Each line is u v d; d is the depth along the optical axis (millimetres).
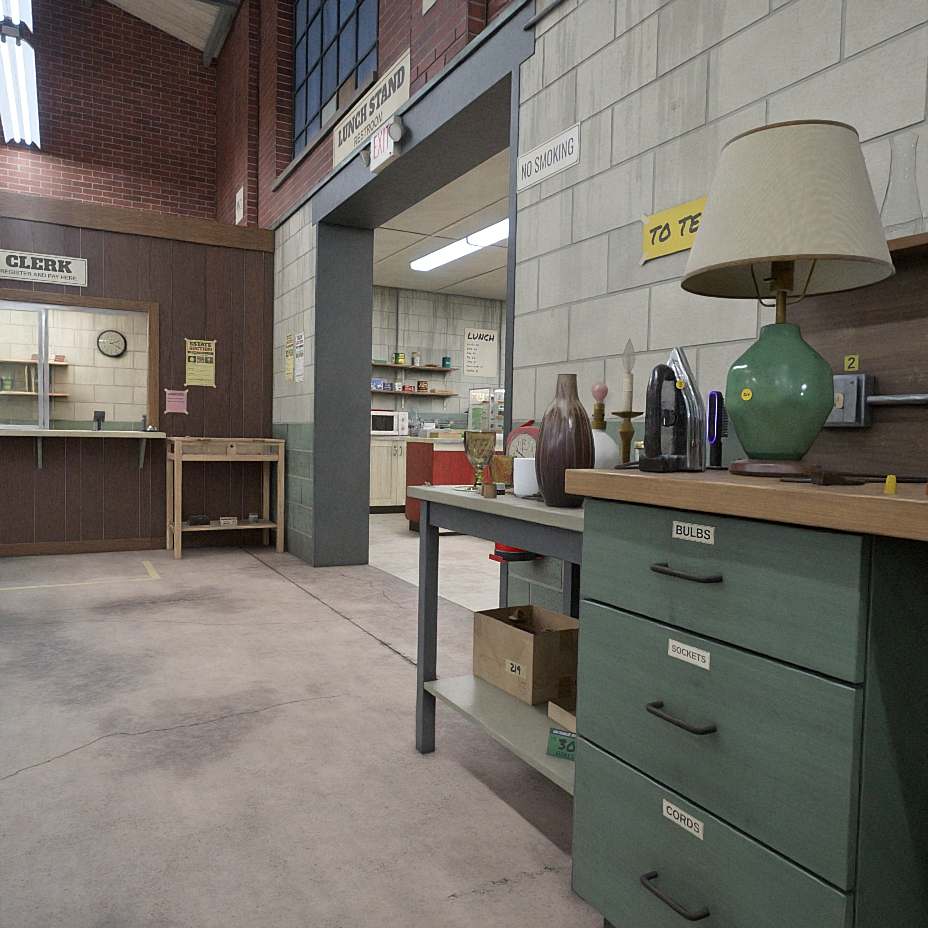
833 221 1126
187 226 5876
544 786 2058
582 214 2573
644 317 2302
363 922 1472
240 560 5487
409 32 4081
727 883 1090
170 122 8747
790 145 1162
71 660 3072
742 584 1065
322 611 3994
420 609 2250
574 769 1671
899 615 946
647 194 2290
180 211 8846
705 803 1127
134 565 5201
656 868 1220
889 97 1624
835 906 939
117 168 8516
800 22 1818
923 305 1346
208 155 8967
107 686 2775
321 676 2939
